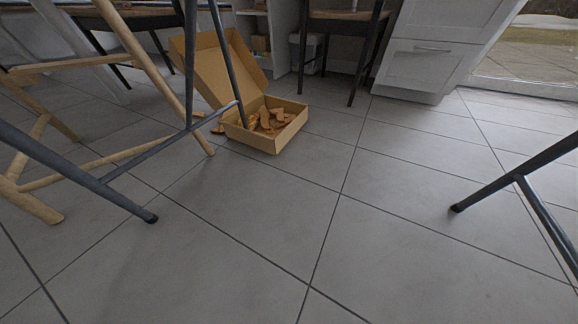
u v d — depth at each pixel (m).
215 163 0.674
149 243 0.451
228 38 0.790
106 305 0.359
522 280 0.396
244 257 0.428
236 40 0.805
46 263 0.415
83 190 0.575
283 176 0.626
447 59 0.850
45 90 1.202
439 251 0.441
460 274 0.404
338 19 0.834
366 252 0.438
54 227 0.481
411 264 0.419
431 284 0.389
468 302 0.366
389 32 1.212
